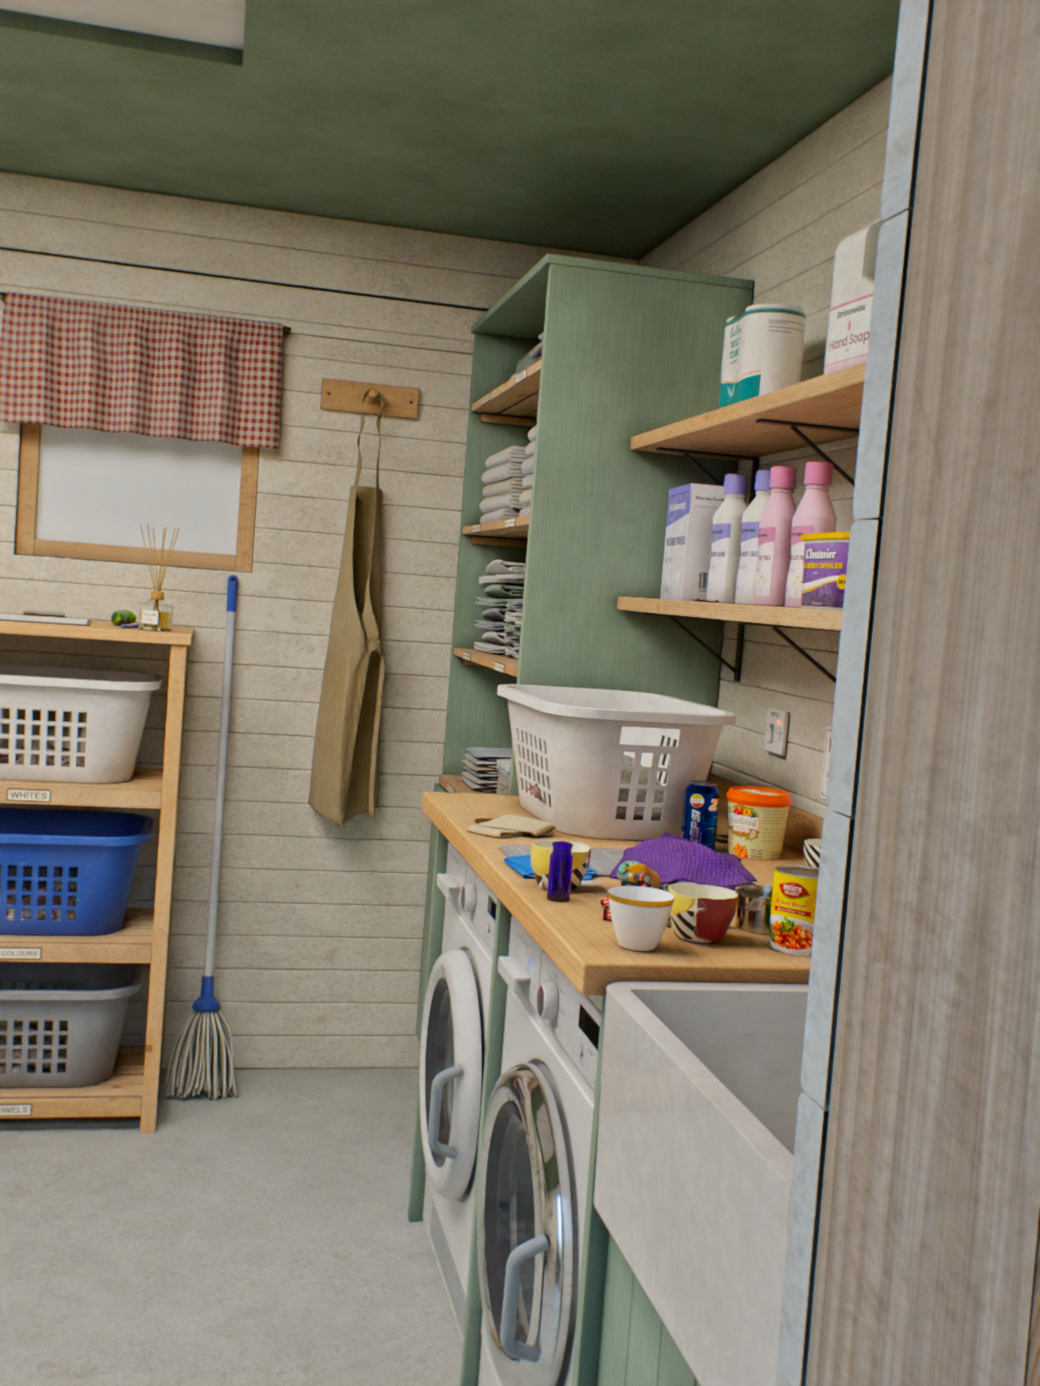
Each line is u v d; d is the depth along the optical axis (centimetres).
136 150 320.8
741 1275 118.2
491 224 359.7
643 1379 152.0
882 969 40.1
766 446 268.9
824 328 261.7
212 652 367.4
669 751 247.0
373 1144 333.7
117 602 361.2
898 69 42.6
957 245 38.6
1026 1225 32.7
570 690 291.0
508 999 226.3
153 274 356.9
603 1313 167.3
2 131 315.2
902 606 40.3
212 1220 289.1
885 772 40.7
